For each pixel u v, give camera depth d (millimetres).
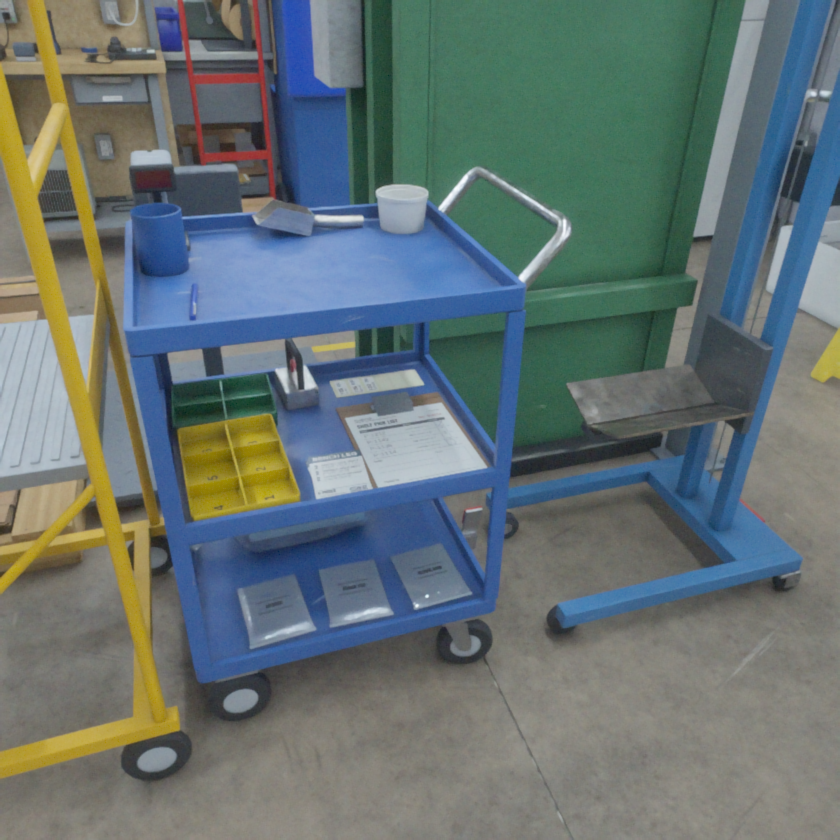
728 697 1614
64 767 1453
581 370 2229
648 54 1800
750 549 1845
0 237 4011
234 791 1415
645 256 2094
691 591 1748
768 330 1626
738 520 1938
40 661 1663
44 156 1003
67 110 1313
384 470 1385
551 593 1861
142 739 1356
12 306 2340
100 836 1344
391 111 1904
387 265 1326
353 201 2240
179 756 1414
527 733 1528
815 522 2118
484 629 1620
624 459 2362
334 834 1350
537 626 1769
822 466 2351
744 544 1860
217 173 1592
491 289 1161
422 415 1553
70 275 3582
